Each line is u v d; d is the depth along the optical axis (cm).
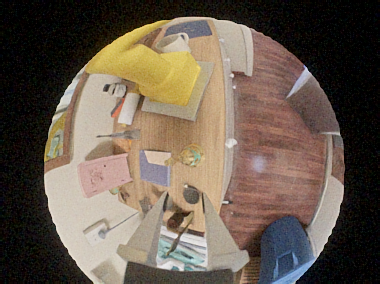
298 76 57.7
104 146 39.5
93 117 30.5
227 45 46.5
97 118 32.7
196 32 20.1
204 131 29.3
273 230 96.5
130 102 30.2
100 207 38.3
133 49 8.8
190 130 30.5
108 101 35.2
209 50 22.7
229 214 126.6
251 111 98.5
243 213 120.7
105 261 32.3
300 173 89.7
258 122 98.5
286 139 90.7
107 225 40.8
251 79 88.7
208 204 13.6
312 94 32.0
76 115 21.6
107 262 33.4
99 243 33.2
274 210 107.3
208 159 30.4
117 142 41.5
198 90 26.1
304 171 87.2
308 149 80.9
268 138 98.2
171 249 21.9
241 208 120.6
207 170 31.0
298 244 52.6
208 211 12.5
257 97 92.4
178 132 31.7
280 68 67.4
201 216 34.3
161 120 32.7
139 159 36.6
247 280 81.8
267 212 110.6
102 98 31.4
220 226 10.4
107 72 9.6
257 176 109.1
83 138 28.3
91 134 31.8
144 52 10.7
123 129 39.0
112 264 36.2
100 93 29.2
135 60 10.9
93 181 25.5
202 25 17.0
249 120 101.3
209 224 10.7
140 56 10.8
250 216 118.4
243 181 115.0
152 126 34.2
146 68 14.2
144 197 39.1
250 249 125.2
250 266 105.8
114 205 46.5
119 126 39.7
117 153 42.5
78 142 26.2
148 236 8.8
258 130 100.3
